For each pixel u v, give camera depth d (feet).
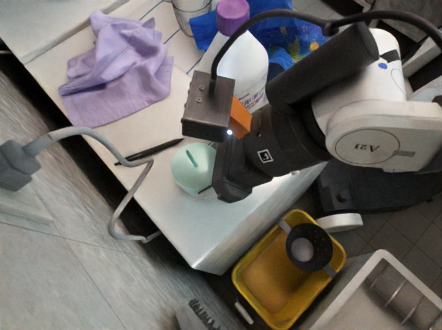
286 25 1.867
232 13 0.986
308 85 0.791
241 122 0.992
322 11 6.070
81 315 0.696
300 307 3.352
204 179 1.386
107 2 2.311
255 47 1.155
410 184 3.992
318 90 0.804
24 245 0.714
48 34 2.190
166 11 2.255
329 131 0.771
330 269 3.419
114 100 1.919
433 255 4.156
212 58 1.150
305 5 6.148
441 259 4.133
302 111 0.901
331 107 0.788
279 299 3.964
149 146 1.806
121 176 1.732
